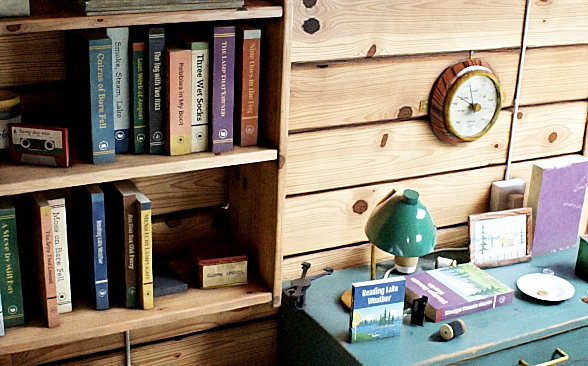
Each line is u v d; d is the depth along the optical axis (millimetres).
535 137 2147
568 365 1866
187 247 1799
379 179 1966
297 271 1950
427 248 1662
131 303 1590
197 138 1526
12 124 1425
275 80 1537
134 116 1485
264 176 1631
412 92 1925
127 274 1565
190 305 1609
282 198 1601
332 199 1926
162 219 1755
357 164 1924
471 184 2102
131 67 1462
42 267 1483
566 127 2186
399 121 1951
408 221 1638
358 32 1809
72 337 1504
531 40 2034
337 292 1877
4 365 1697
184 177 1740
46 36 1517
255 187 1673
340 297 1856
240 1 1434
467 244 2134
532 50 2054
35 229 1492
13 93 1471
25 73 1522
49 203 1479
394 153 1961
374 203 1984
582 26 2095
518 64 2040
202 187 1766
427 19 1877
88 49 1385
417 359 1640
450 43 1928
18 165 1437
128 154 1508
